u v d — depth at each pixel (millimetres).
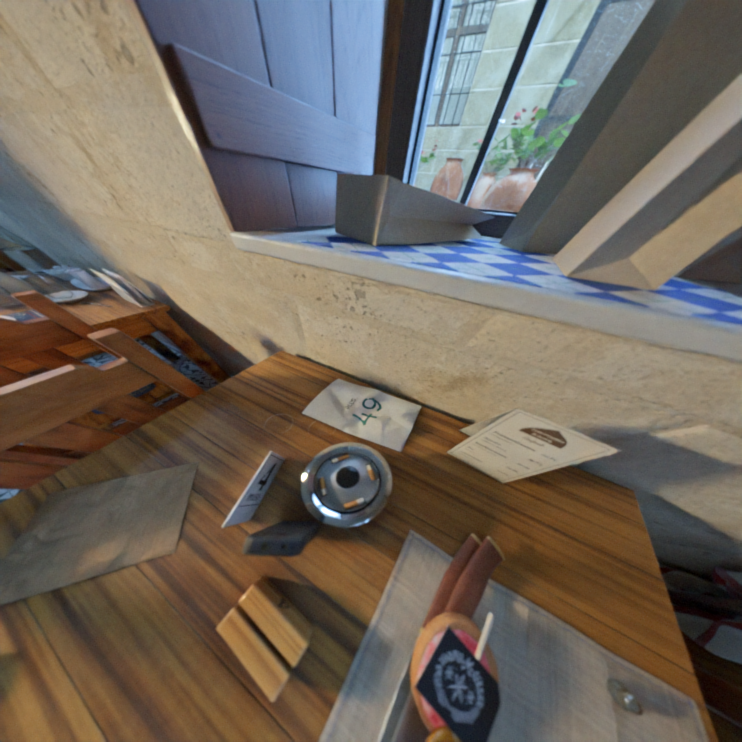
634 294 190
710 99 210
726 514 304
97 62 219
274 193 269
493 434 274
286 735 163
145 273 623
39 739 156
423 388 412
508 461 289
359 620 210
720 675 523
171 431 352
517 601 226
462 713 163
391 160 439
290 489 297
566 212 287
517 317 225
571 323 189
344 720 169
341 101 276
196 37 161
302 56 219
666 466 286
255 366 492
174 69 161
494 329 246
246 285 421
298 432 367
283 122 230
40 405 284
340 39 239
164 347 1333
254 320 527
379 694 179
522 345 246
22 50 249
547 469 260
